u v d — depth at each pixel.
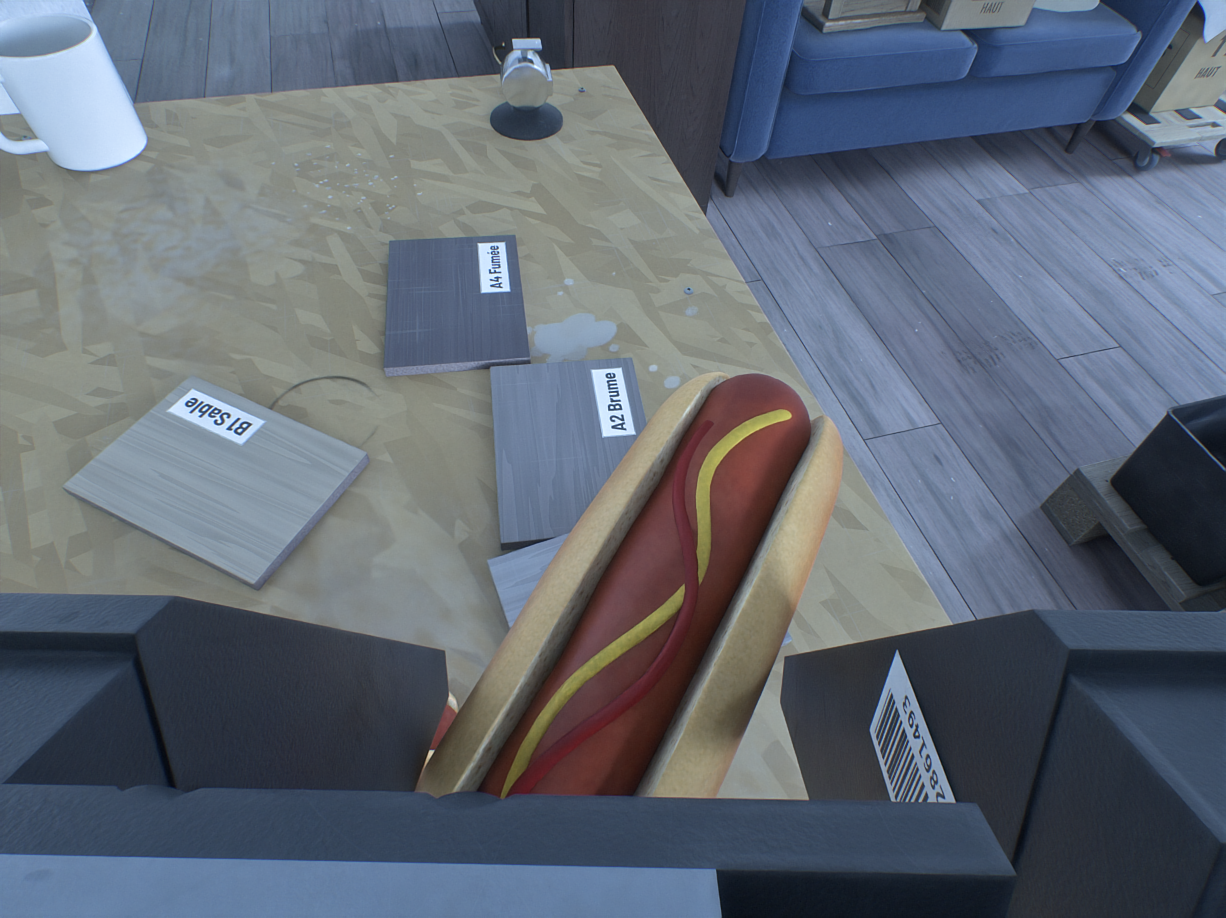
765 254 1.955
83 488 0.413
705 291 0.565
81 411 0.457
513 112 0.688
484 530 0.422
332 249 0.568
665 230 0.610
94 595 0.056
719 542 0.134
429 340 0.501
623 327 0.534
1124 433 1.635
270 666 0.071
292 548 0.405
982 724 0.062
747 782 0.347
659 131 1.741
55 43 0.592
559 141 0.685
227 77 2.351
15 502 0.415
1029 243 2.060
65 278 0.530
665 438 0.143
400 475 0.442
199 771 0.059
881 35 1.833
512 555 0.392
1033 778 0.054
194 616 0.058
